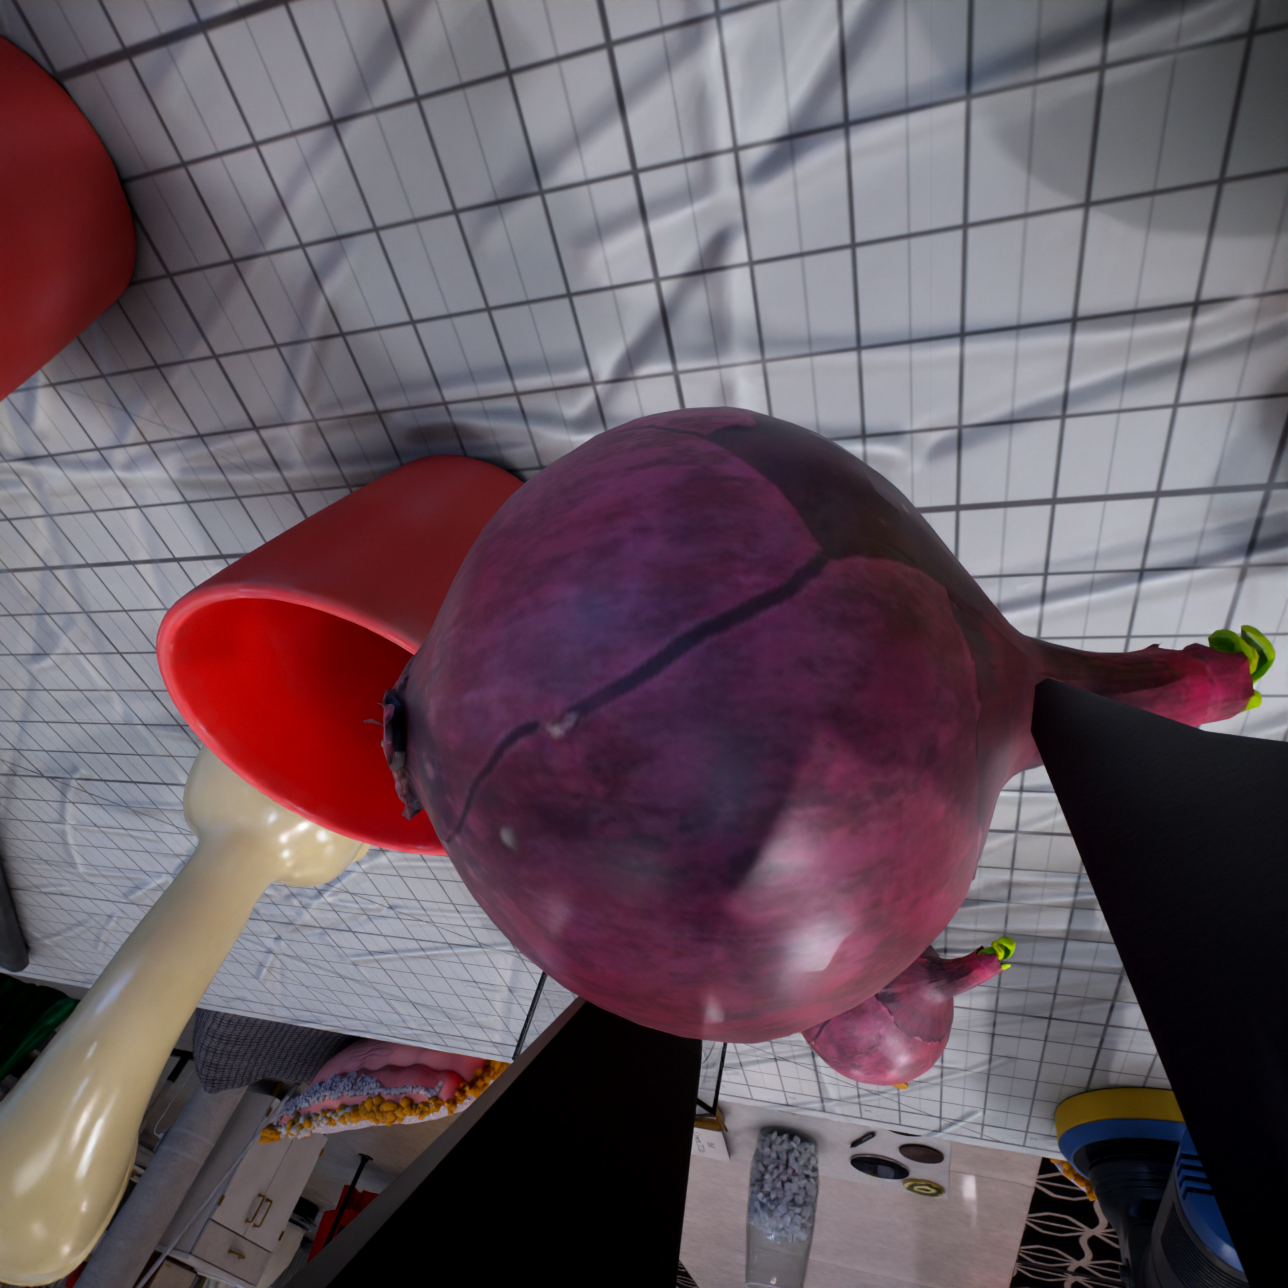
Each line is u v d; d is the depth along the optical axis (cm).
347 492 28.6
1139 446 20.9
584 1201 9.0
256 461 28.7
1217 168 16.8
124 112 21.6
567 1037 9.9
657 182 19.6
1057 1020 40.4
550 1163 9.0
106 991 29.5
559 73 18.6
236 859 32.9
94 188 21.7
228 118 21.0
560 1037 9.8
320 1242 526.1
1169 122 16.5
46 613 38.3
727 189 19.3
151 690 40.5
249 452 28.5
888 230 19.0
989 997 40.5
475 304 22.8
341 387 25.7
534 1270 8.3
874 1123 54.7
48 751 47.8
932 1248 371.2
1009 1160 283.2
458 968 54.4
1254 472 20.6
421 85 19.4
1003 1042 43.2
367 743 27.2
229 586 18.8
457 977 55.5
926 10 16.3
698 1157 366.0
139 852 54.6
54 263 20.5
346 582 18.9
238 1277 437.4
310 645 26.7
